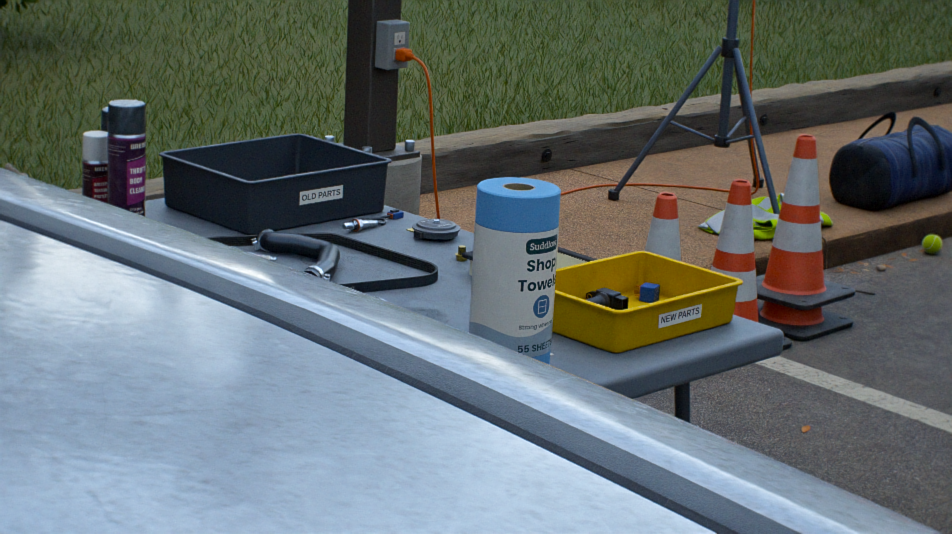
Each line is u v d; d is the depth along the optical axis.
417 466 0.457
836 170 6.703
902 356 5.463
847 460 4.666
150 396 0.477
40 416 0.451
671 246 5.182
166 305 0.565
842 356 5.436
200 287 0.591
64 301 0.555
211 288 0.592
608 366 2.892
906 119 8.279
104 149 3.451
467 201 6.505
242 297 0.585
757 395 5.085
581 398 0.540
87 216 0.699
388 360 0.537
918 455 4.722
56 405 0.460
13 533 0.385
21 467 0.419
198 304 0.572
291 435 0.464
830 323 5.655
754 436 4.792
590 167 7.084
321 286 0.629
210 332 0.541
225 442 0.452
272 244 3.369
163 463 0.433
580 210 6.465
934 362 5.426
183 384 0.490
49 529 0.389
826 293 5.627
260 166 3.800
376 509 0.426
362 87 5.083
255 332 0.548
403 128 7.305
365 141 5.108
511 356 0.580
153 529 0.396
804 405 5.028
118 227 0.684
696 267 3.175
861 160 6.625
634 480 0.470
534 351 2.756
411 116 7.558
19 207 0.693
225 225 3.527
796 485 0.500
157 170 6.673
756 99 7.783
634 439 0.507
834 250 6.318
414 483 0.446
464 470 0.460
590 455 0.483
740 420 4.896
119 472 0.424
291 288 0.613
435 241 3.517
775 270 5.629
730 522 0.453
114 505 0.406
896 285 6.160
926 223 6.668
